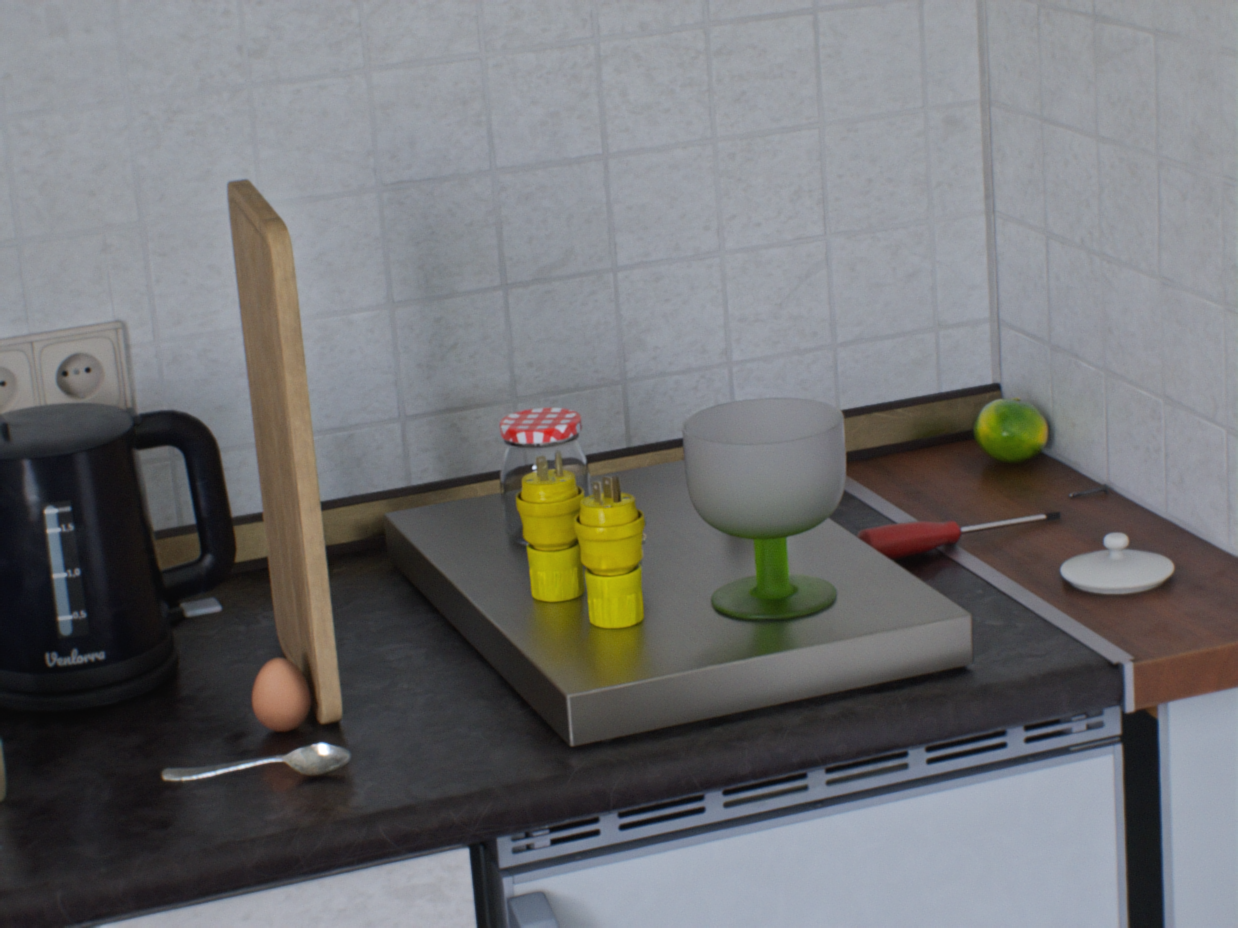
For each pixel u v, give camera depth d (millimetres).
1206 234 2483
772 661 2268
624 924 2265
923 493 2740
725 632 2317
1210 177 2463
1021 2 2723
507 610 2400
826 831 2303
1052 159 2717
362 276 2669
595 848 2260
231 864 2113
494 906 2262
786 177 2778
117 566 2369
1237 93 2401
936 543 2577
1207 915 2434
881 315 2844
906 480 2780
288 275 2200
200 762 2265
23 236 2562
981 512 2678
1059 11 2659
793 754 2238
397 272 2678
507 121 2678
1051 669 2313
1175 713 2377
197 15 2565
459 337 2712
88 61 2544
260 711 2294
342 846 2137
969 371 2889
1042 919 2387
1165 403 2596
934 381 2880
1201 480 2559
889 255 2832
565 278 2732
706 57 2724
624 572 2337
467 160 2674
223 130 2596
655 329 2773
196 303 2625
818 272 2812
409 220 2670
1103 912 2404
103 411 2412
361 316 2677
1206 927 2437
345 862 2141
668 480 2688
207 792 2210
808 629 2310
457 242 2690
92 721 2361
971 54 2809
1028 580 2504
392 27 2623
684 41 2713
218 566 2454
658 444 2794
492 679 2382
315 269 2653
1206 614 2400
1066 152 2690
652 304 2766
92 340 2594
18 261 2566
